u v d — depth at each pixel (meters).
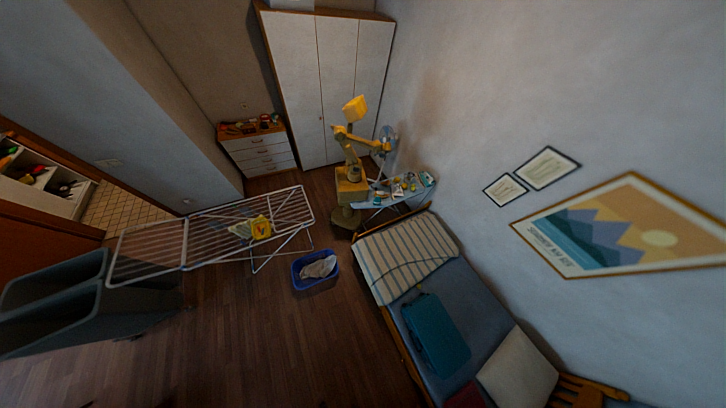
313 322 1.774
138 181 1.659
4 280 1.270
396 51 1.952
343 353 1.658
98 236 1.946
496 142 1.336
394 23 1.794
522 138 1.183
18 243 1.390
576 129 0.955
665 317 0.885
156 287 1.534
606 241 0.982
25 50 0.886
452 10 1.314
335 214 2.296
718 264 0.714
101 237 1.971
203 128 1.943
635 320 0.981
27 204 1.687
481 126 1.396
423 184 2.006
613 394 1.132
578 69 0.884
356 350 1.684
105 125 1.250
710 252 0.724
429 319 1.376
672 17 0.650
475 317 1.611
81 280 1.280
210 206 2.328
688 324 0.830
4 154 1.685
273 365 1.548
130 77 1.127
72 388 1.319
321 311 1.839
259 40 1.812
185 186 1.929
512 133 1.225
